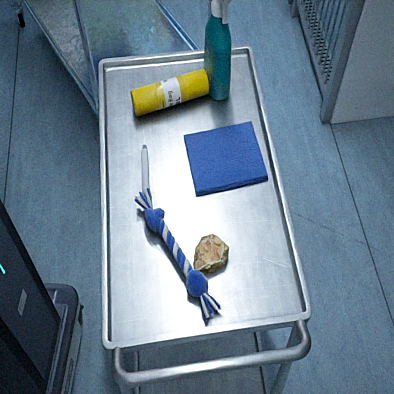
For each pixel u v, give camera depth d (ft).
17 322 3.995
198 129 4.100
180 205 3.739
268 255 3.538
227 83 4.135
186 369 2.990
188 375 2.991
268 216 3.695
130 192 3.795
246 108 4.213
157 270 3.478
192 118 4.157
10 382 4.175
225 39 3.851
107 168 3.897
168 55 4.422
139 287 3.416
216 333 3.215
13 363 4.046
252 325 3.220
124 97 4.267
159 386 5.267
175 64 4.462
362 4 6.166
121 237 3.605
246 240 3.596
